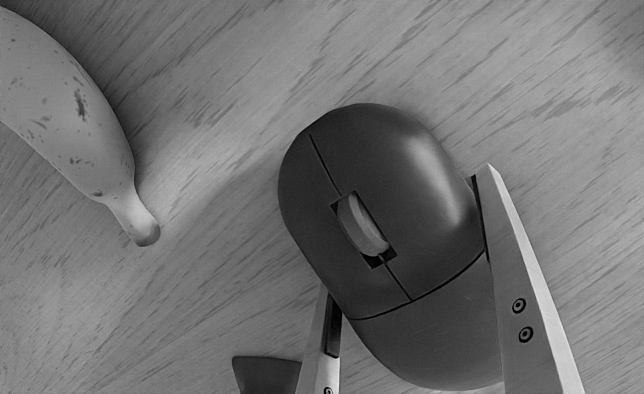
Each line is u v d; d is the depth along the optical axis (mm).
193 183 181
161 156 179
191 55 160
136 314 219
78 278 218
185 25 155
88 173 154
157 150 178
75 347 244
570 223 159
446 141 156
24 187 201
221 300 204
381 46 147
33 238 214
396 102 154
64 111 143
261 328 207
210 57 159
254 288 198
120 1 155
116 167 160
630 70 132
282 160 170
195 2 151
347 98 156
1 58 133
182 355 225
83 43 164
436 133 156
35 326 245
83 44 165
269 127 166
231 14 151
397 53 147
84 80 154
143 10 155
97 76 169
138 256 203
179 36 157
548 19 132
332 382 151
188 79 164
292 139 166
